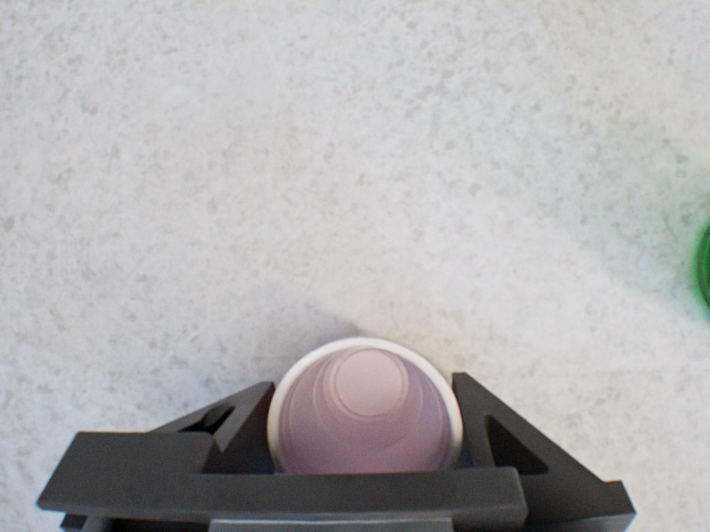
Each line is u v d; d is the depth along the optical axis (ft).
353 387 0.518
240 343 0.538
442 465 0.350
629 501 0.264
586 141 0.500
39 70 0.573
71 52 0.568
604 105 0.499
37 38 0.575
